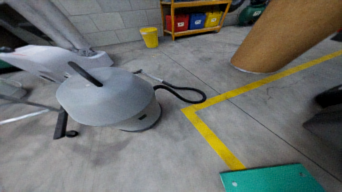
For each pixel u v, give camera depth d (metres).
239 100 0.712
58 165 0.473
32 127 0.618
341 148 0.218
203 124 0.592
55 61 0.657
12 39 1.071
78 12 1.176
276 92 0.754
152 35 1.282
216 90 0.792
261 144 0.506
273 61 0.779
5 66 1.002
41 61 0.603
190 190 0.398
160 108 0.582
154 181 0.420
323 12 0.488
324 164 0.441
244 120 0.602
